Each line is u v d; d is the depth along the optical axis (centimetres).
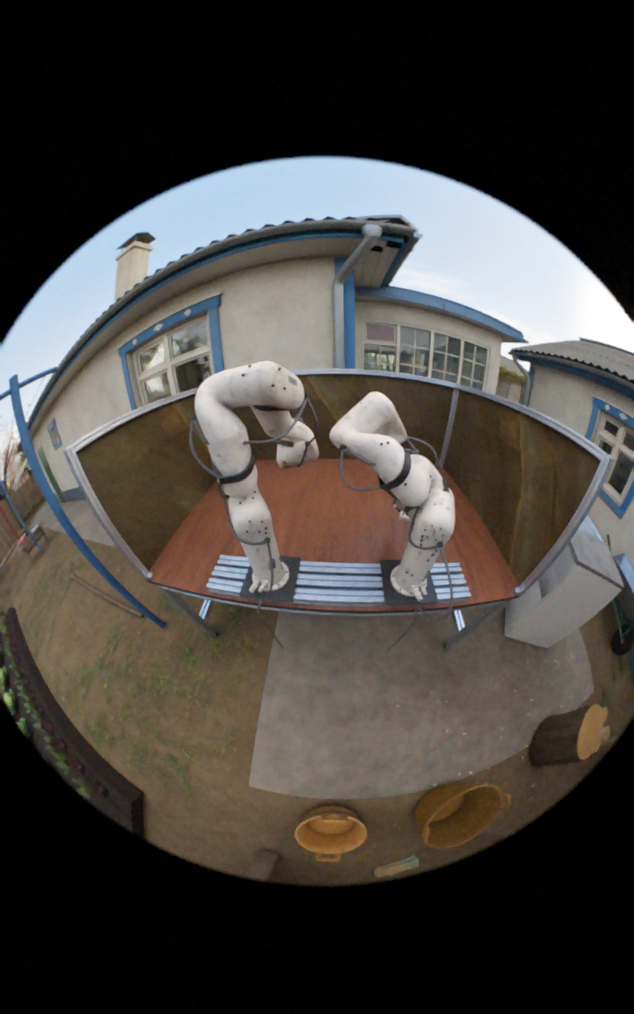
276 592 62.8
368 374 103.6
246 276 89.6
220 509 104.7
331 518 96.6
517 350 189.8
